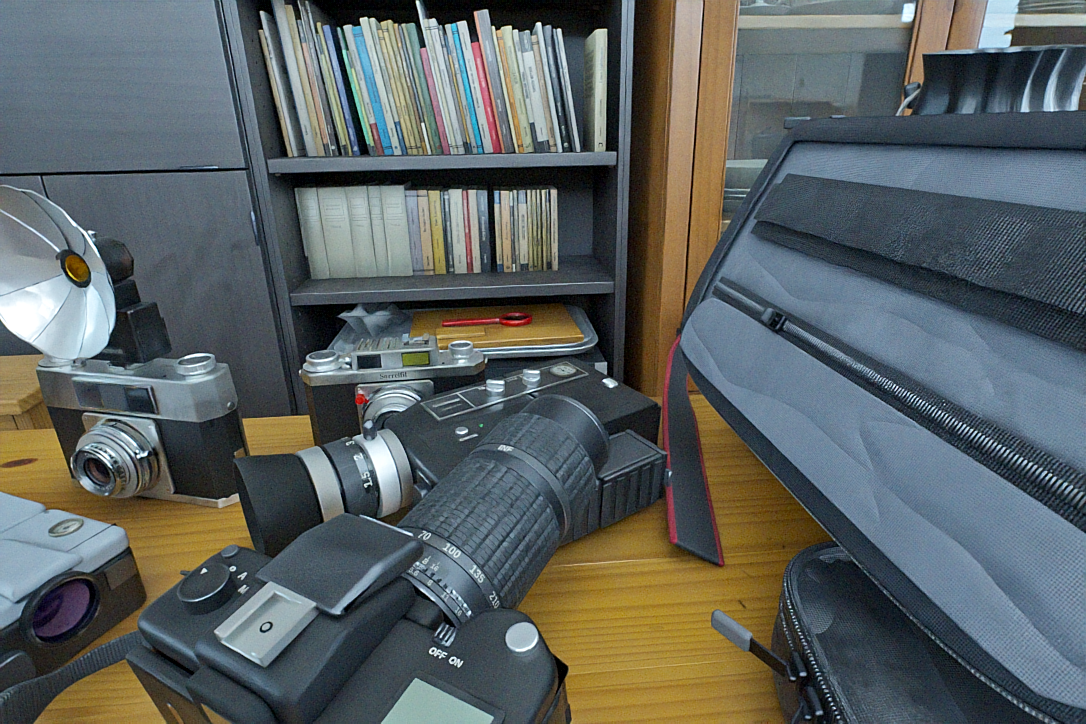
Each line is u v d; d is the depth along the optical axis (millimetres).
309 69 1011
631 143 1181
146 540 426
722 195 971
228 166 963
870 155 387
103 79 906
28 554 326
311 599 203
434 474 388
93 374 445
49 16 872
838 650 256
